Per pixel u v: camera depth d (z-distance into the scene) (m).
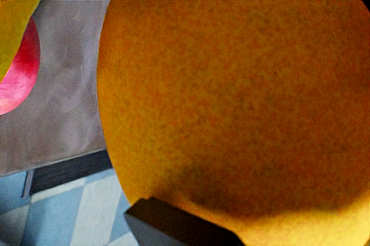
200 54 0.124
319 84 0.123
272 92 0.121
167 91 0.126
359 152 0.127
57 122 0.344
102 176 2.269
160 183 0.133
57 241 2.130
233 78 0.122
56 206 2.047
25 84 0.228
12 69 0.220
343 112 0.125
